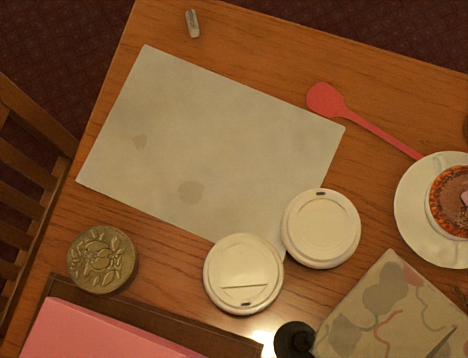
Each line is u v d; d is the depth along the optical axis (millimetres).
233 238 803
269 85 978
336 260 808
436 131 961
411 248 907
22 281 1140
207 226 935
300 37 993
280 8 1808
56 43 1794
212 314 910
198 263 925
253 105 971
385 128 963
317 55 987
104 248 895
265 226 934
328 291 915
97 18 1808
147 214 940
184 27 999
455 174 867
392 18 1799
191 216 938
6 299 1118
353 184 946
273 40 993
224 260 799
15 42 1796
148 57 988
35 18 1810
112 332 793
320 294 914
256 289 796
